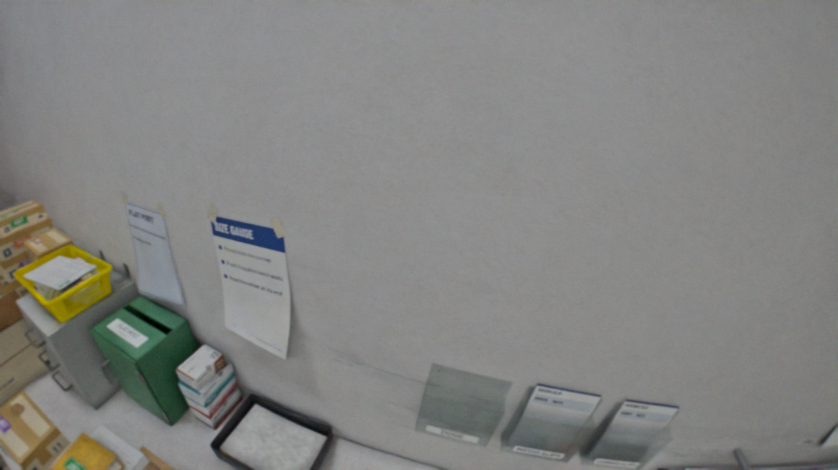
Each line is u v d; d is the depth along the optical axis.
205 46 0.455
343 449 0.811
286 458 0.716
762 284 0.404
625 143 0.388
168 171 0.592
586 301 0.499
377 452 0.823
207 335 0.809
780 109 0.298
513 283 0.516
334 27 0.407
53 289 0.594
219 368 0.767
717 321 0.453
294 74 0.449
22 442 0.416
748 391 0.494
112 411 0.680
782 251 0.373
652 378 0.534
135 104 0.540
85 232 0.811
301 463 0.714
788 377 0.455
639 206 0.417
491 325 0.561
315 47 0.425
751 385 0.486
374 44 0.408
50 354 0.603
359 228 0.538
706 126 0.345
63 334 0.559
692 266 0.429
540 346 0.557
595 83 0.366
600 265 0.469
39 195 0.845
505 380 0.610
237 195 0.571
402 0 0.374
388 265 0.556
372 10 0.387
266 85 0.466
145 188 0.634
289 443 0.758
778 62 0.273
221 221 0.606
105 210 0.721
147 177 0.617
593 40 0.343
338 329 0.652
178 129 0.540
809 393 0.454
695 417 0.553
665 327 0.484
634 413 0.568
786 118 0.299
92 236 0.804
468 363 0.611
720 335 0.462
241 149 0.526
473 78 0.402
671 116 0.355
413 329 0.604
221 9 0.420
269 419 0.810
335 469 0.750
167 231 0.670
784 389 0.469
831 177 0.300
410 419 0.734
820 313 0.385
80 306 0.633
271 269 0.625
